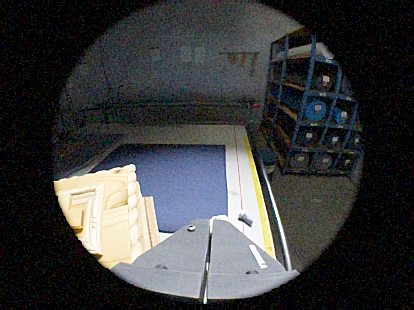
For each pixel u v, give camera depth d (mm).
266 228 422
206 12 2168
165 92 3059
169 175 657
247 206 501
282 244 394
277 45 2300
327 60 1076
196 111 3194
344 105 1830
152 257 61
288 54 1814
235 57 2501
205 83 2853
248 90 2808
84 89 2496
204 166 710
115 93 3209
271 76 2602
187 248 71
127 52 2684
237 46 2418
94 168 711
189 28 2350
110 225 203
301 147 1605
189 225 96
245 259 62
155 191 570
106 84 3075
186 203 515
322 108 1349
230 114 3123
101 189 239
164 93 3073
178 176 649
